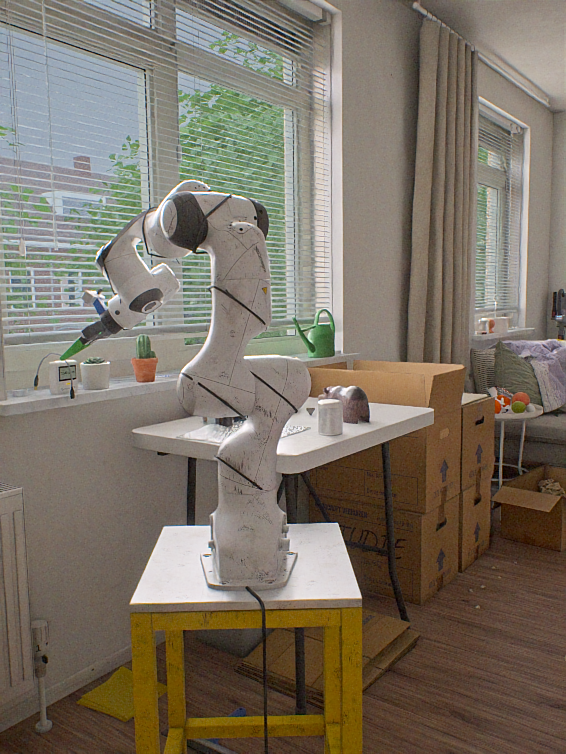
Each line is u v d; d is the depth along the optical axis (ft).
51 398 5.699
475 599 8.040
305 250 9.208
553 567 8.947
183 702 4.987
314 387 8.428
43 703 5.685
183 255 4.808
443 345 11.506
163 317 7.601
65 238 6.200
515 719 5.758
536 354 12.826
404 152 10.869
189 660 6.777
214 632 6.969
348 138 9.517
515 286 16.308
